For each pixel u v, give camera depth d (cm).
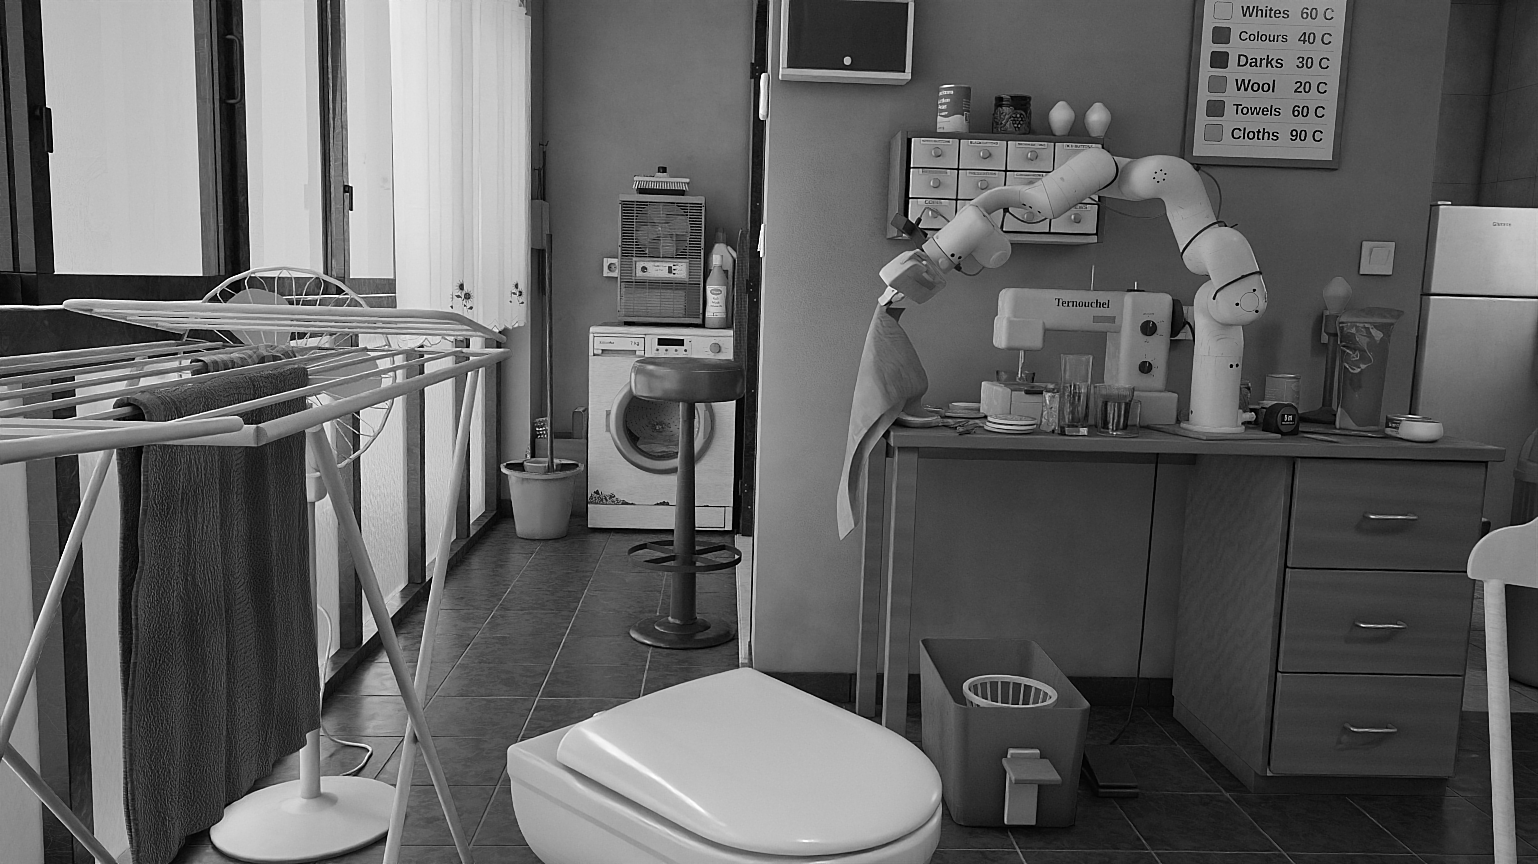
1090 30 276.0
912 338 283.3
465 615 357.9
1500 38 531.3
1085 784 248.9
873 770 135.9
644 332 472.9
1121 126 279.2
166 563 101.3
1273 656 241.1
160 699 101.6
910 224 233.1
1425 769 243.8
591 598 381.2
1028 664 266.3
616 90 519.3
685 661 320.9
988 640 266.3
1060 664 295.5
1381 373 256.5
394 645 124.9
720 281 482.2
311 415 95.7
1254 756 246.7
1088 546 291.9
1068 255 282.5
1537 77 506.5
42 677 172.2
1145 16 276.2
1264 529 244.5
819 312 281.5
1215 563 268.0
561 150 521.5
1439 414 490.4
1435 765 243.7
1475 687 320.7
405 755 139.0
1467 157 540.6
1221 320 234.1
